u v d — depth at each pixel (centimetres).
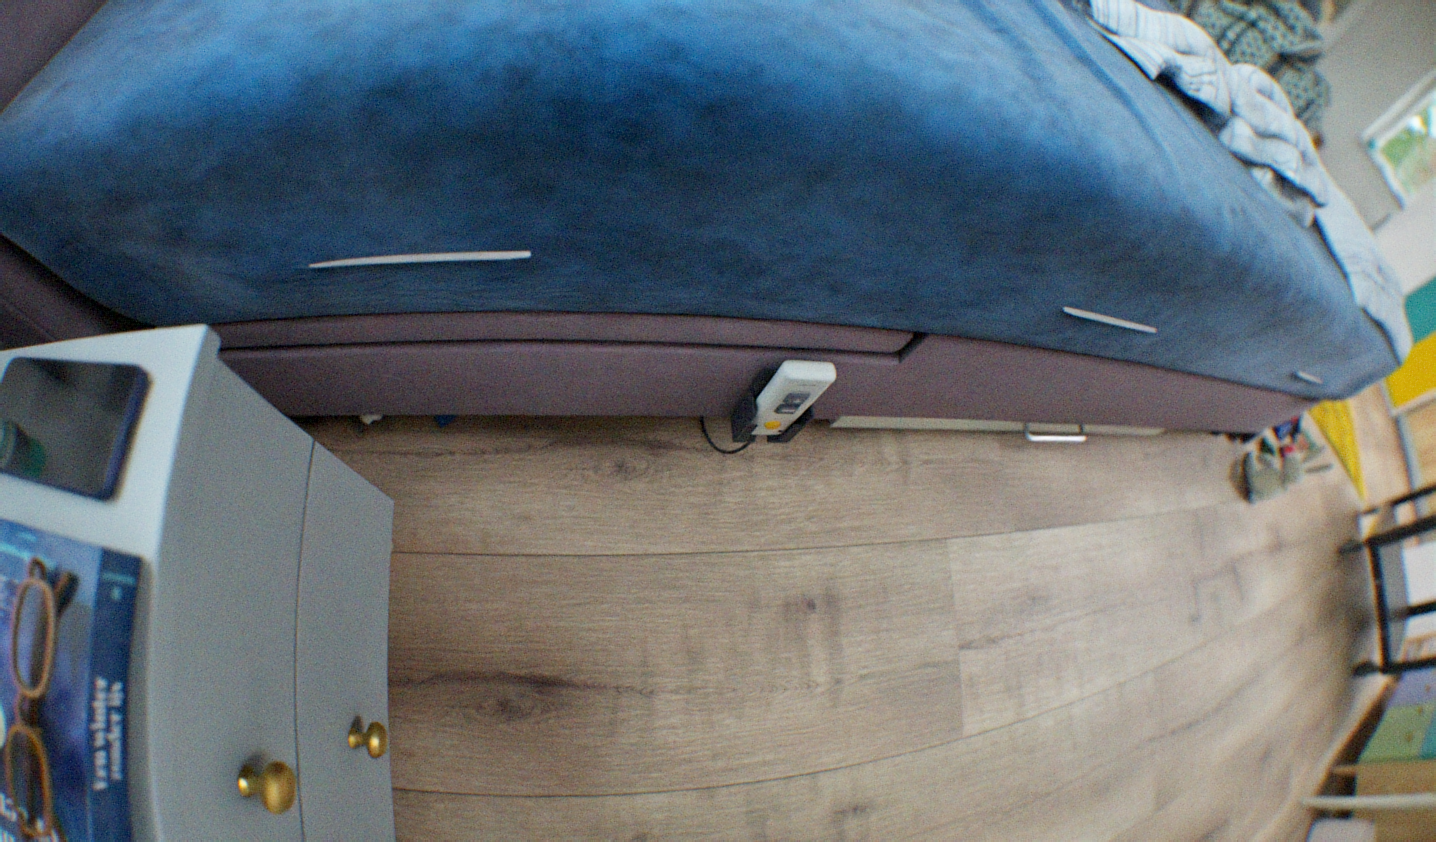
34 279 26.8
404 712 62.0
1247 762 70.7
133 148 19.7
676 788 63.3
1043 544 81.5
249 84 19.7
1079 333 46.3
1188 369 53.5
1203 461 95.7
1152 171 27.1
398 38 20.5
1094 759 69.3
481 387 56.5
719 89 23.7
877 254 36.8
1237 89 32.5
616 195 31.0
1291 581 90.2
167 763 16.8
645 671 68.0
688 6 22.4
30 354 20.5
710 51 22.6
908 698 70.5
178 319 37.3
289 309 38.3
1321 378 52.9
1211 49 31.8
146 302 33.9
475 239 33.9
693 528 75.1
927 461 83.3
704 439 79.5
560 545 72.0
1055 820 65.2
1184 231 29.1
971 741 69.0
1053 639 76.0
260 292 34.8
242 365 47.0
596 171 28.7
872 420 79.0
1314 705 78.0
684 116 24.9
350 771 38.7
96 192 21.1
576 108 24.1
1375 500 119.3
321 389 54.1
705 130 25.8
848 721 68.6
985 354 52.6
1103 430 88.1
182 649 20.5
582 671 67.0
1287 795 67.7
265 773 23.1
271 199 27.0
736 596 72.7
